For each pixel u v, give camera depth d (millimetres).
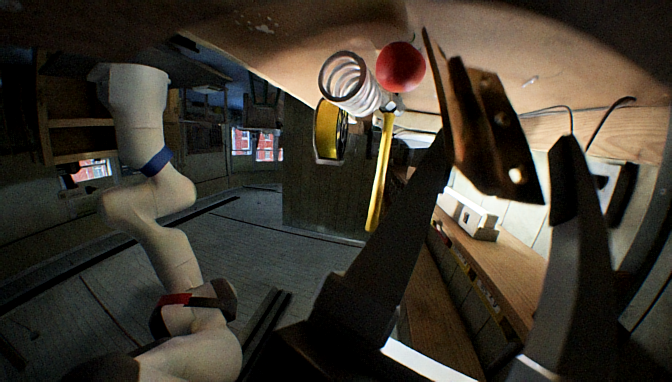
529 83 178
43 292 815
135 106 277
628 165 124
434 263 800
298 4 132
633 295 81
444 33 146
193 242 3146
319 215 2445
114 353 68
